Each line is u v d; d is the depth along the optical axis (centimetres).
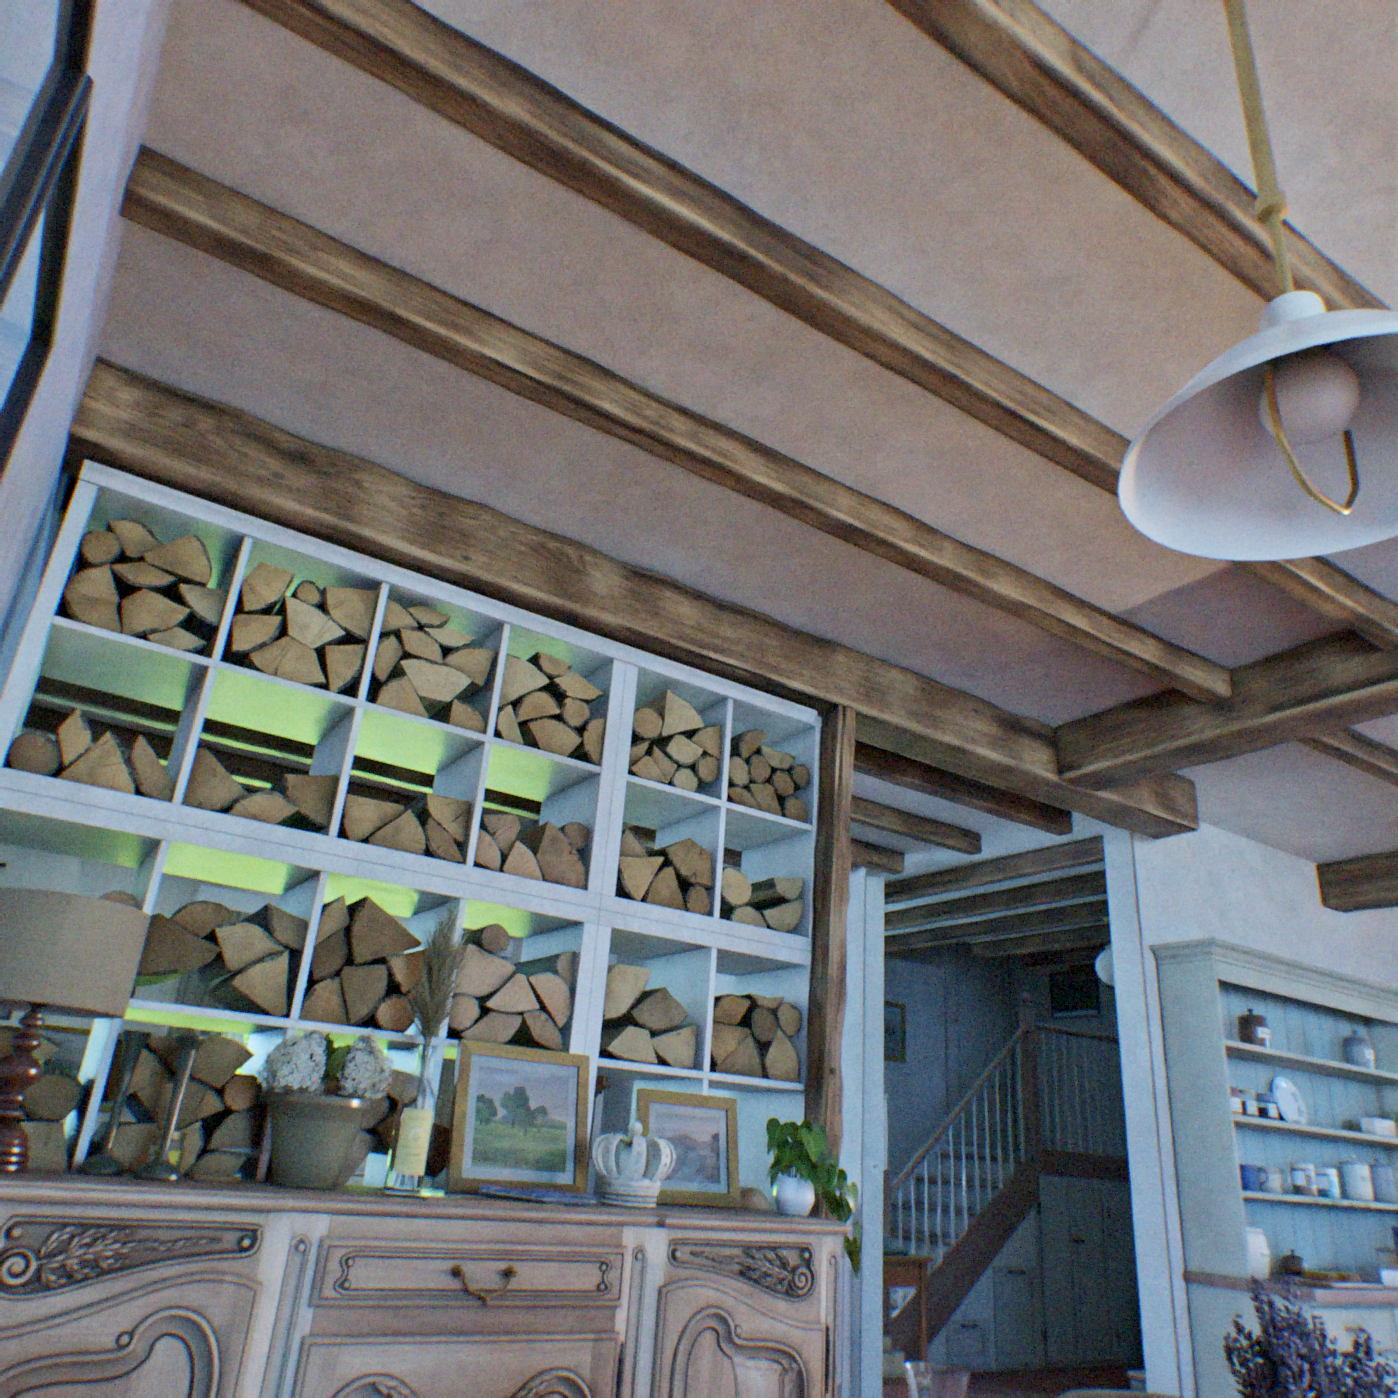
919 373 221.2
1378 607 302.2
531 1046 283.9
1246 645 343.5
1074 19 163.2
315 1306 190.6
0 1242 169.7
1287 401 109.1
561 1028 285.2
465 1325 203.9
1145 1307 413.0
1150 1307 411.4
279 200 206.8
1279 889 530.0
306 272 208.1
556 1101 262.6
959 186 192.3
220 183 203.5
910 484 276.7
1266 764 435.8
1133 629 332.5
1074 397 241.5
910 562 290.6
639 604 319.4
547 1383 207.5
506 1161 249.1
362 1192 215.7
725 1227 237.4
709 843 328.1
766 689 348.3
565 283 221.1
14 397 134.7
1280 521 124.5
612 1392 214.3
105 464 255.2
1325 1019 513.6
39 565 291.1
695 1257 234.7
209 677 255.6
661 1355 222.1
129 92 156.1
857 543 283.6
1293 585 286.1
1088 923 670.7
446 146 192.6
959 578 296.4
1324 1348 84.1
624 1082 774.5
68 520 247.9
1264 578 283.8
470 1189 240.6
